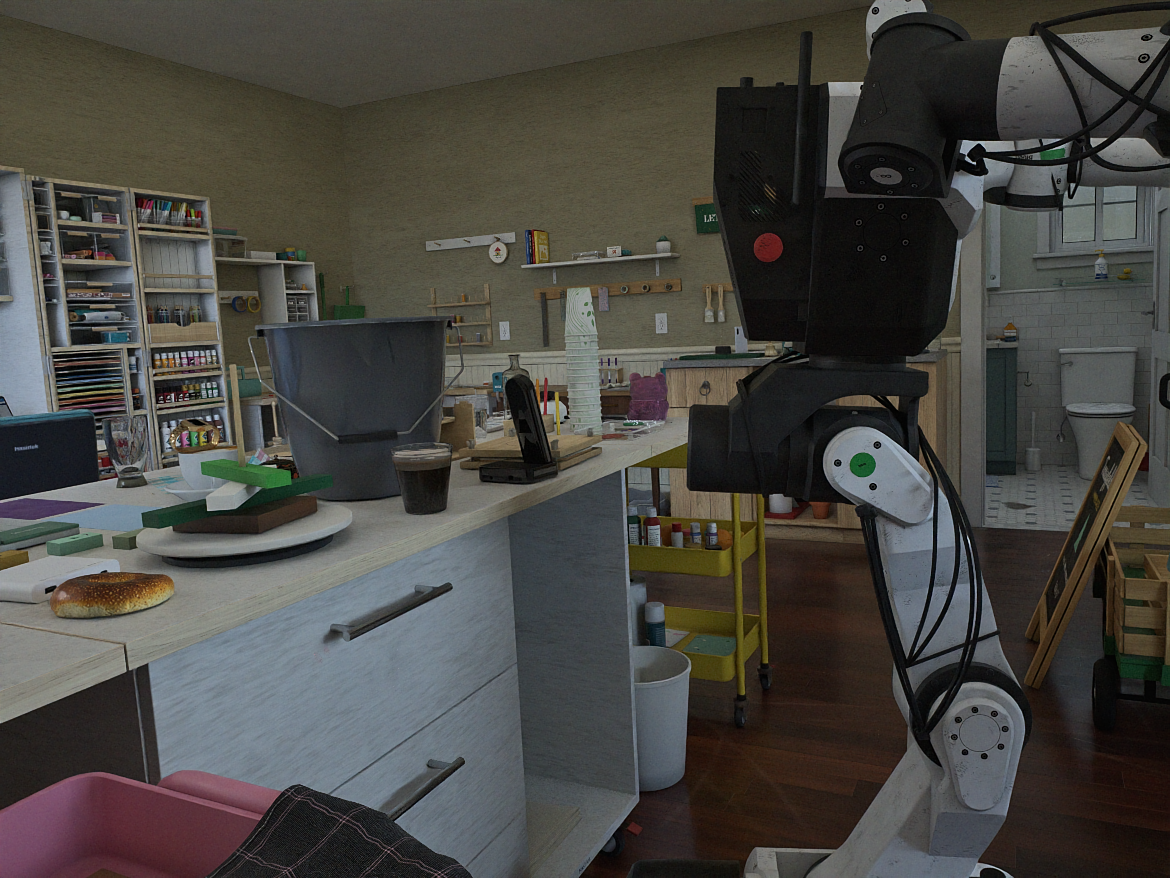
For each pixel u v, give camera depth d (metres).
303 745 1.000
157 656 0.801
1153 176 1.225
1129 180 1.247
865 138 0.837
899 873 1.155
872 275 1.012
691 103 4.904
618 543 1.840
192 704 0.866
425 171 5.710
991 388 5.777
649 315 5.169
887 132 0.826
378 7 4.142
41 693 0.706
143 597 0.860
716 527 2.557
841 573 3.853
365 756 1.094
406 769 1.166
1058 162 0.774
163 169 4.732
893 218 0.990
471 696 1.301
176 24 4.222
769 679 2.680
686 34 4.764
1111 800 2.004
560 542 1.900
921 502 1.060
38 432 2.532
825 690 2.670
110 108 4.454
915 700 1.084
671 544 2.688
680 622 2.846
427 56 4.923
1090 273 5.907
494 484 1.468
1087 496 2.843
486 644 1.336
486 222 5.562
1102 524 2.471
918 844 1.147
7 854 0.638
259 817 0.613
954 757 1.080
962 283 4.411
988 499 5.159
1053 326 6.042
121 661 0.769
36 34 4.116
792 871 1.312
